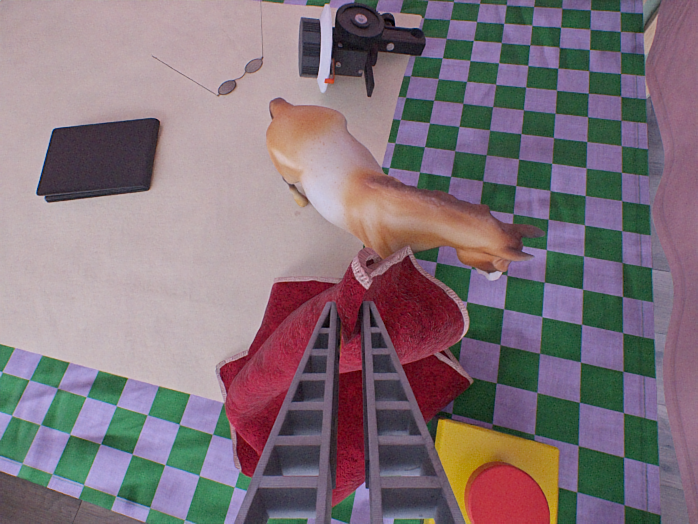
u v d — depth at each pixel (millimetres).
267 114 387
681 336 259
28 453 292
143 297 328
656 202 307
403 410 104
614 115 345
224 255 334
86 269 344
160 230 351
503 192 329
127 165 366
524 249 308
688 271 273
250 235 339
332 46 355
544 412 265
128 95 418
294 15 436
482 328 289
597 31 382
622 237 303
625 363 270
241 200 353
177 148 384
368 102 379
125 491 275
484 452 213
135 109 410
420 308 170
